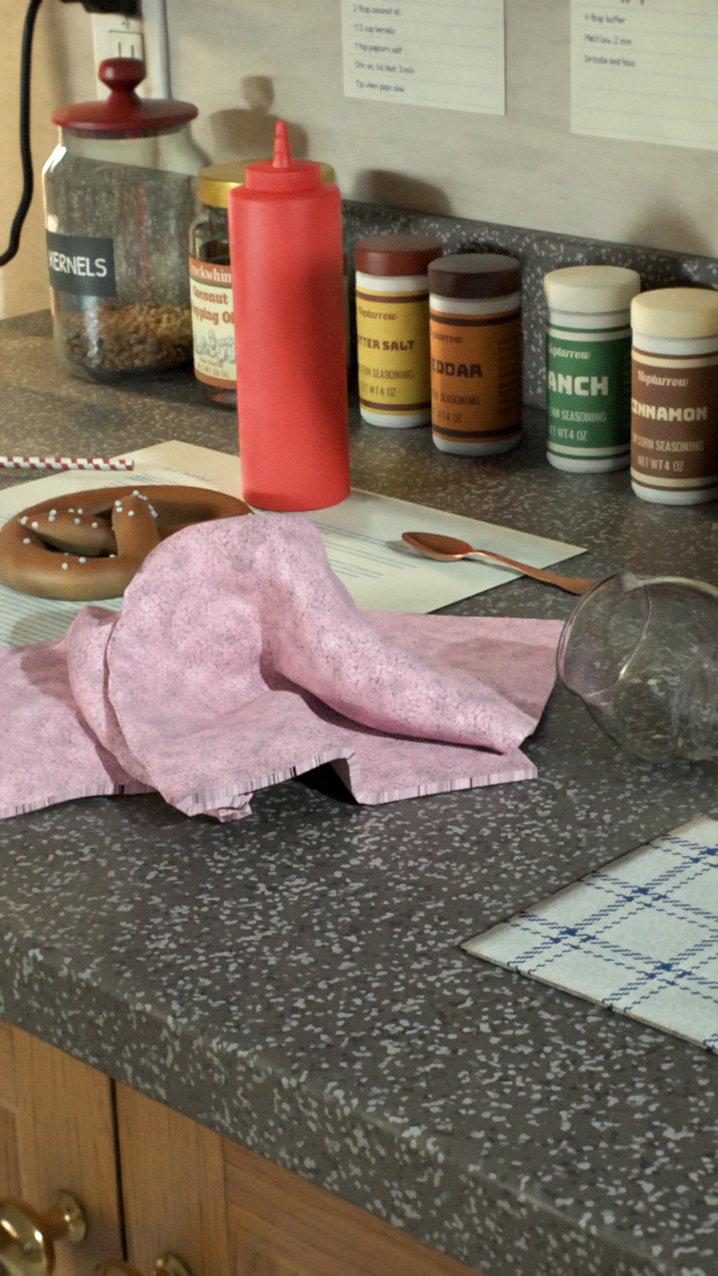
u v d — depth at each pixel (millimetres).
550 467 1338
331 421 1264
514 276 1335
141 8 1607
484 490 1303
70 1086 901
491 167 1442
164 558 992
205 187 1431
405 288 1386
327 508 1279
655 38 1335
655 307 1239
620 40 1352
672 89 1336
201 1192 860
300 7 1514
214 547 987
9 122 1741
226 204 1421
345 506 1281
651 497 1273
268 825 929
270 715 958
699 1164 710
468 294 1328
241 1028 789
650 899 855
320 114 1527
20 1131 934
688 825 912
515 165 1429
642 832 913
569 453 1322
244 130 1578
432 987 810
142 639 985
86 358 1528
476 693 1004
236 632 999
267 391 1253
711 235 1345
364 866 894
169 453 1379
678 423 1252
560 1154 717
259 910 865
